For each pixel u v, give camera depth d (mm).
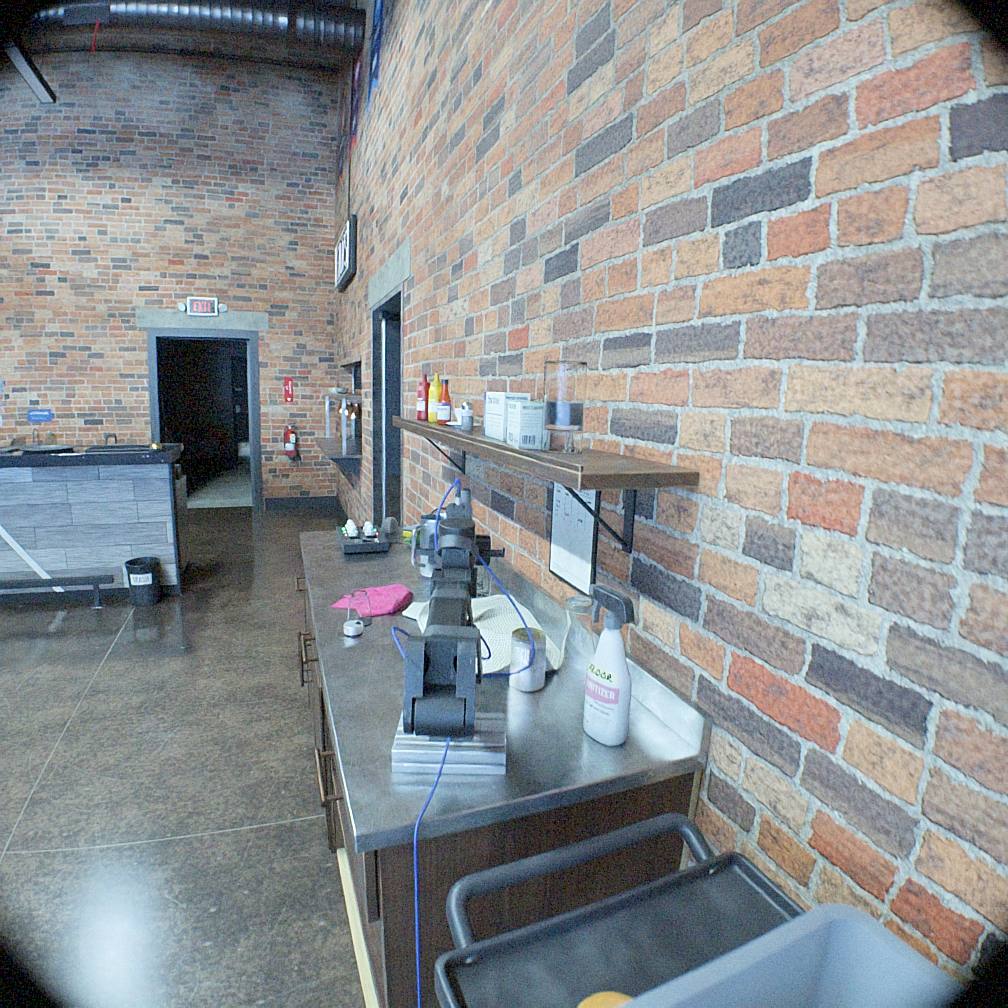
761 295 857
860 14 641
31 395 5983
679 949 679
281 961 1450
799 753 813
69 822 1860
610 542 1288
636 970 650
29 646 3160
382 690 1174
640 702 1162
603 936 701
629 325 1190
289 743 2479
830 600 764
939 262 600
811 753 792
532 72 1566
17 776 2050
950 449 605
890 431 674
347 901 1546
